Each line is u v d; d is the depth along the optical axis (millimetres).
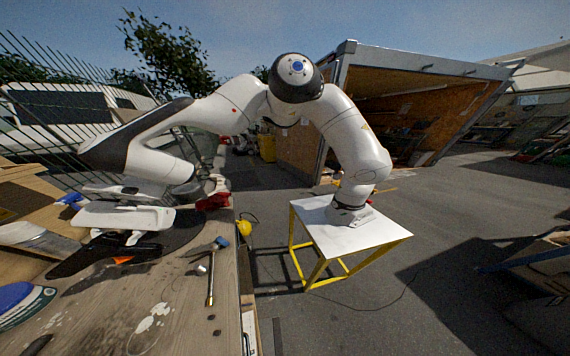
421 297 898
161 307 328
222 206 711
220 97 272
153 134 245
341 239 471
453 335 740
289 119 352
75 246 439
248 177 2820
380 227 518
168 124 247
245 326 664
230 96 273
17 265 376
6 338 287
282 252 1220
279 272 1061
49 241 390
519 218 1559
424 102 2911
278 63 234
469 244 1258
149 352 266
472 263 1097
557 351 661
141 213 309
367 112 3845
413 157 3071
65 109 3206
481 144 5314
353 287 958
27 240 360
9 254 369
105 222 293
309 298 904
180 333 288
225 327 296
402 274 1031
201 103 260
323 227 524
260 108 317
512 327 763
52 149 2884
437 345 709
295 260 1038
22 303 304
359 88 2454
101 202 321
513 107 4484
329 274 1041
